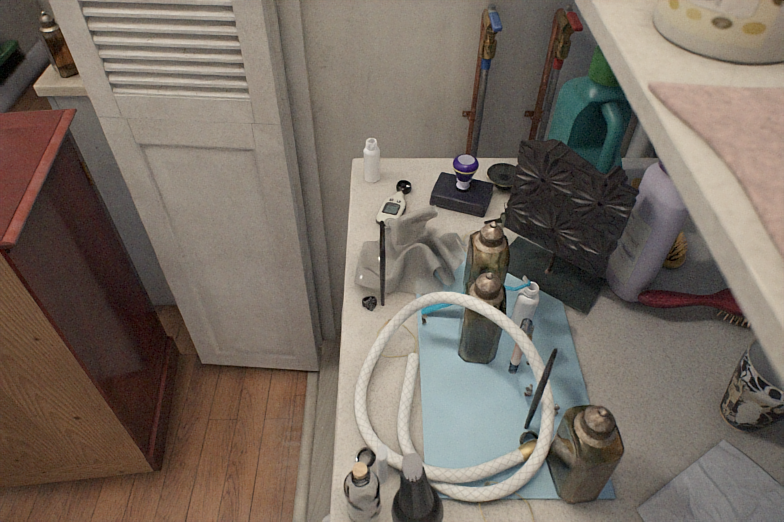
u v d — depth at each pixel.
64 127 1.164
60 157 1.171
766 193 0.308
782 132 0.349
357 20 1.134
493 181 1.018
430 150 1.362
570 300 0.855
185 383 1.780
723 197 0.313
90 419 1.359
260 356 1.757
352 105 1.274
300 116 1.269
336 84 1.236
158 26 1.010
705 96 0.374
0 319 1.070
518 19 1.133
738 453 0.697
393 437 0.716
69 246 1.178
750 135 0.344
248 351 1.754
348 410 0.741
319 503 1.530
